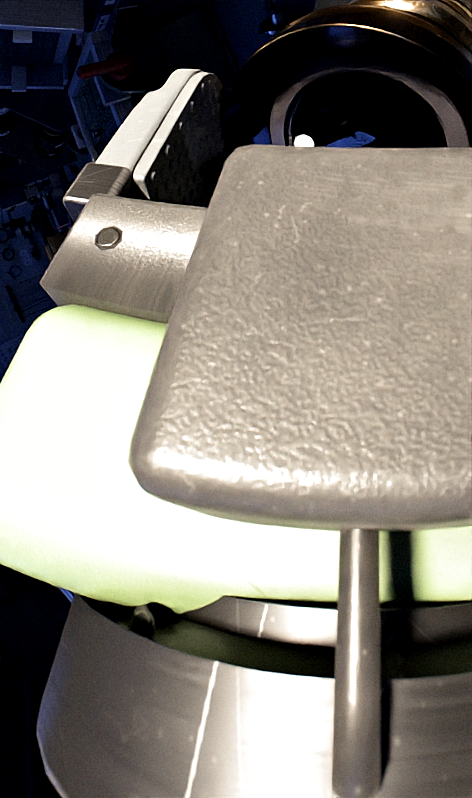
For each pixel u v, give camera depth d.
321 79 0.123
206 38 0.528
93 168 0.074
